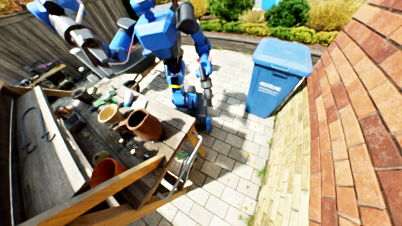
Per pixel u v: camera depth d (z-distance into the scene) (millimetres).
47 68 2223
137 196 382
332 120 494
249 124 1497
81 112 722
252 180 1084
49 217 150
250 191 1025
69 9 231
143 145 517
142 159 474
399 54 287
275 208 657
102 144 538
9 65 1793
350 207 284
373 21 403
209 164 1243
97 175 365
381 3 386
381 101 304
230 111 1655
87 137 576
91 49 237
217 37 2677
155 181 417
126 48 570
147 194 387
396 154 232
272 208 687
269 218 666
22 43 1851
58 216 161
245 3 3099
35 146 282
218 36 2706
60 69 2292
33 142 296
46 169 234
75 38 225
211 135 1464
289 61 773
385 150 257
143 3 454
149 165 393
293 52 852
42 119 365
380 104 304
